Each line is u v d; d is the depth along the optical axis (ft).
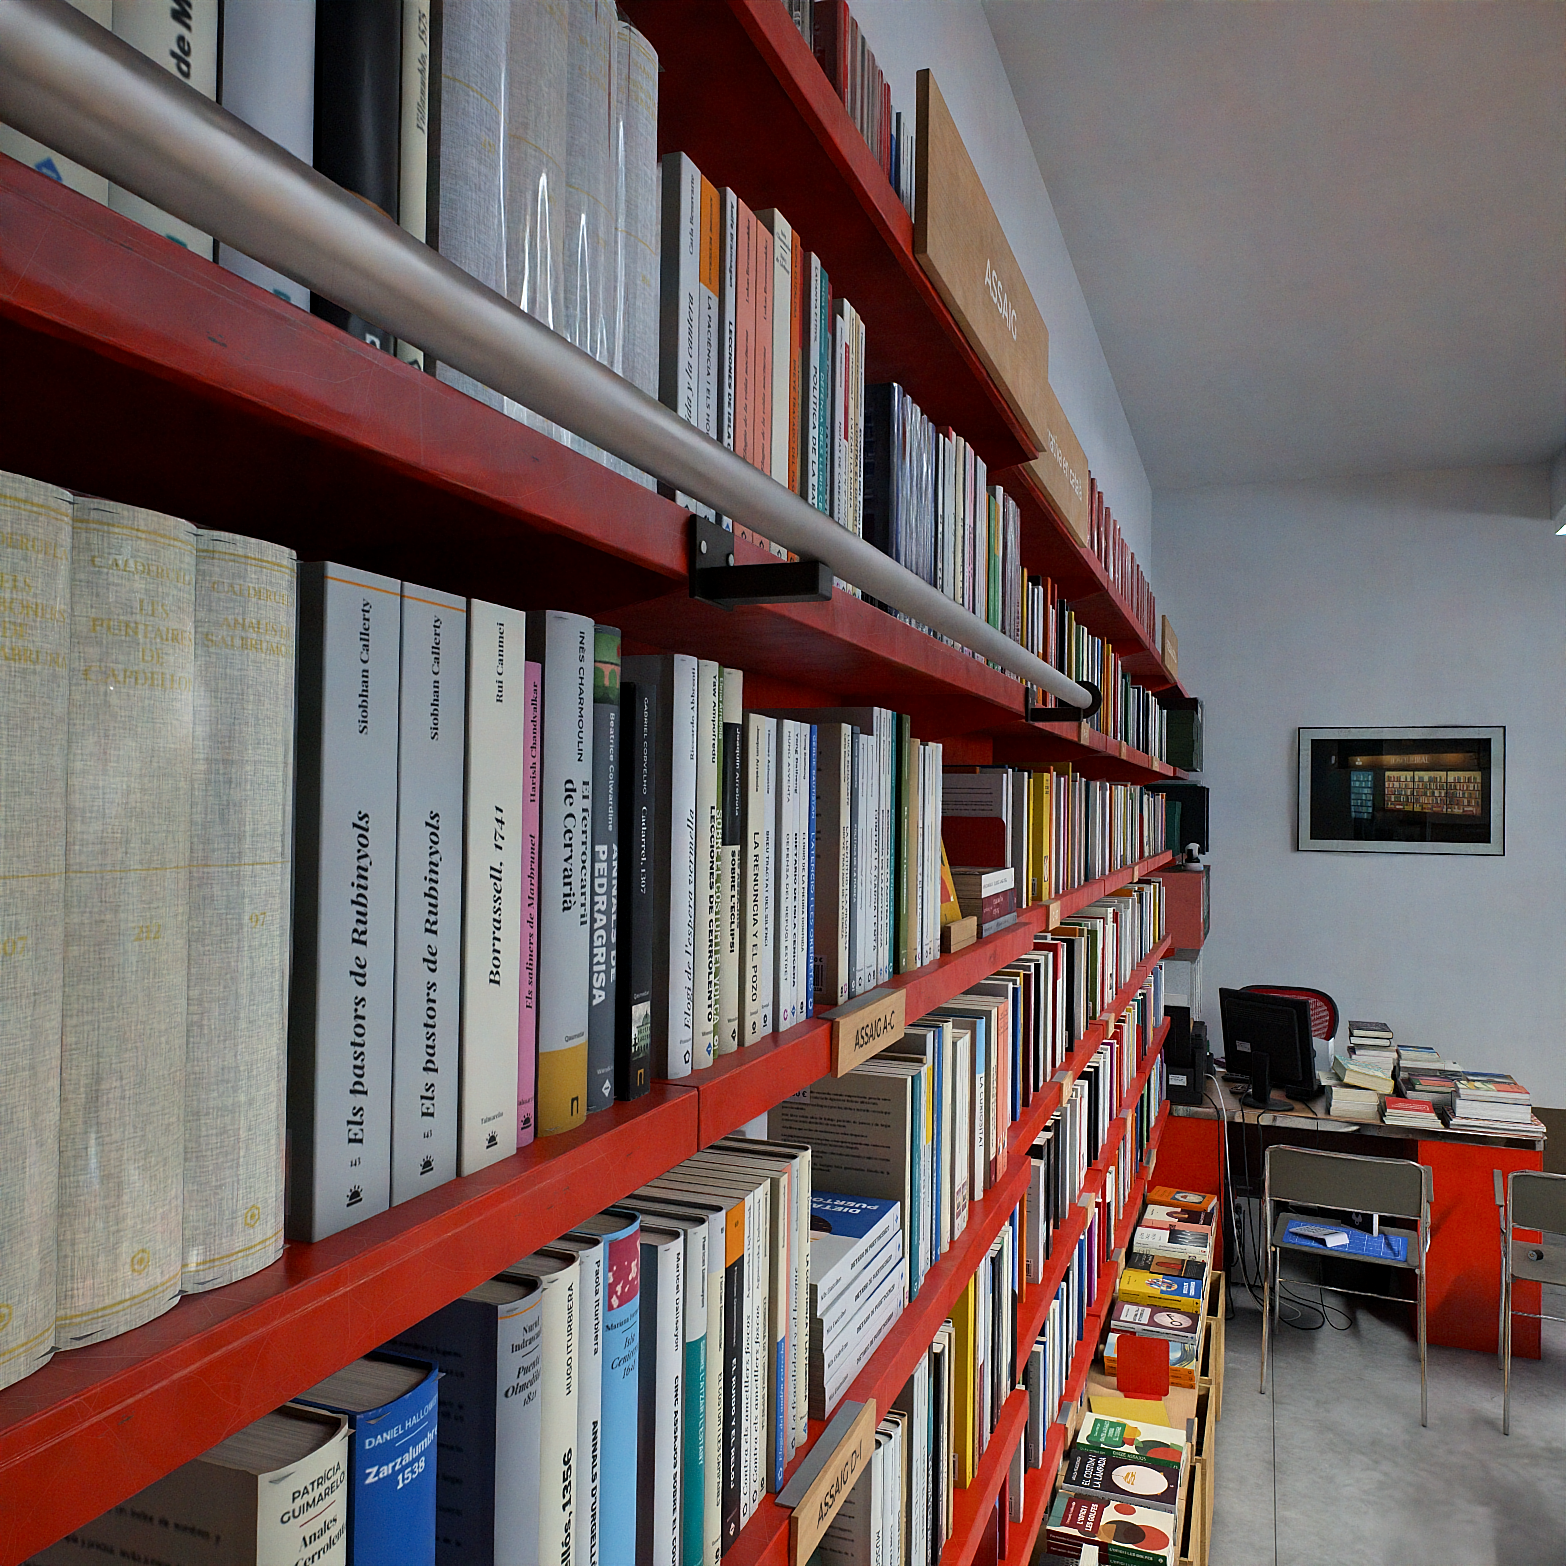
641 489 1.954
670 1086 2.181
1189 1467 8.844
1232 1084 16.535
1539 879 19.371
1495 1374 13.639
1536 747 19.416
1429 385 16.035
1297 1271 16.599
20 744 1.050
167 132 0.812
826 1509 2.773
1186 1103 15.364
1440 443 18.554
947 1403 4.240
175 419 1.622
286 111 1.335
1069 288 12.417
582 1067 1.921
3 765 1.036
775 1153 2.905
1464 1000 19.704
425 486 1.953
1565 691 19.292
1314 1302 15.548
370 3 1.448
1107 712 9.303
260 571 1.299
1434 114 9.801
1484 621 19.699
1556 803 19.308
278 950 1.332
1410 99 9.599
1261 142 10.248
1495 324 14.001
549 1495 1.874
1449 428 17.822
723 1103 2.272
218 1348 1.173
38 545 1.065
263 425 1.643
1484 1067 19.590
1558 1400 13.055
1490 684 19.654
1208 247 12.180
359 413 1.345
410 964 1.546
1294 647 20.673
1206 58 9.111
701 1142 2.185
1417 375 15.674
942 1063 4.170
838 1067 2.831
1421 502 20.044
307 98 1.373
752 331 2.533
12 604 1.042
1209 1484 10.214
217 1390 1.173
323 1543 1.405
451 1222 1.510
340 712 1.425
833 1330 3.085
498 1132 1.716
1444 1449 12.019
